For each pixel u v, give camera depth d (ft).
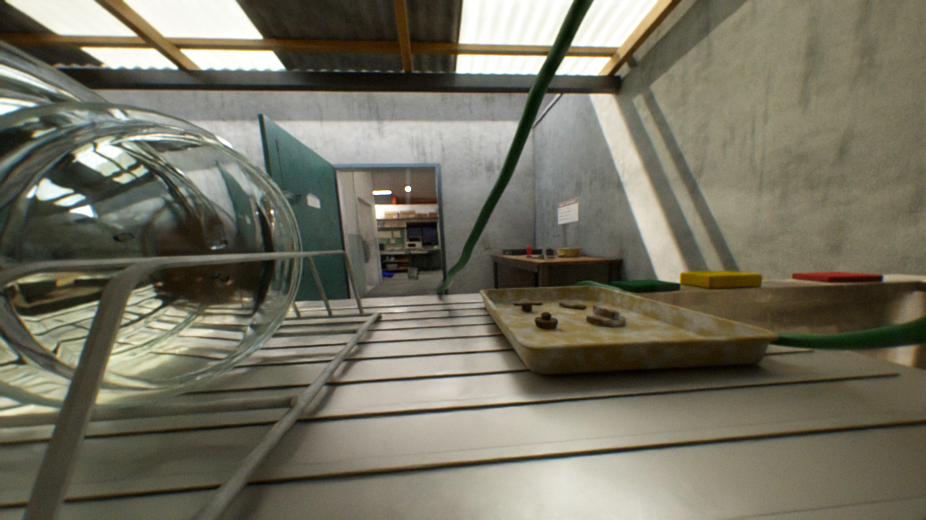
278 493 0.371
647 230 4.678
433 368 0.735
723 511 0.327
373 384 0.659
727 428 0.460
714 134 3.487
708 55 3.495
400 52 4.616
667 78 4.101
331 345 0.937
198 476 0.396
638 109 4.695
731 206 3.347
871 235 2.295
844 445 0.422
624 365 0.670
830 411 0.504
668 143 4.158
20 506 0.364
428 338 0.963
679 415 0.507
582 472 0.389
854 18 2.307
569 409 0.536
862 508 0.319
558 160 7.684
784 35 2.755
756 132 3.044
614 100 5.269
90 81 4.411
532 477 0.383
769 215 2.977
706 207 3.651
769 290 1.680
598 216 6.022
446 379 0.672
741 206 3.240
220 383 0.690
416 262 28.782
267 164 5.530
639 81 4.632
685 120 3.862
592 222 6.262
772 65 2.866
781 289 1.685
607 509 0.334
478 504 0.346
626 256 5.232
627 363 0.668
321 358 0.812
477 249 9.692
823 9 2.479
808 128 2.628
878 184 2.241
